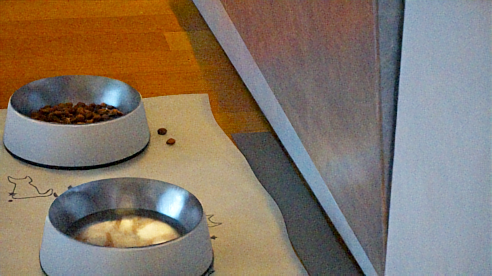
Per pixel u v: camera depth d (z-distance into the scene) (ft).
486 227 2.227
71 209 3.996
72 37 5.629
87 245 3.716
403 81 2.609
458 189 2.346
